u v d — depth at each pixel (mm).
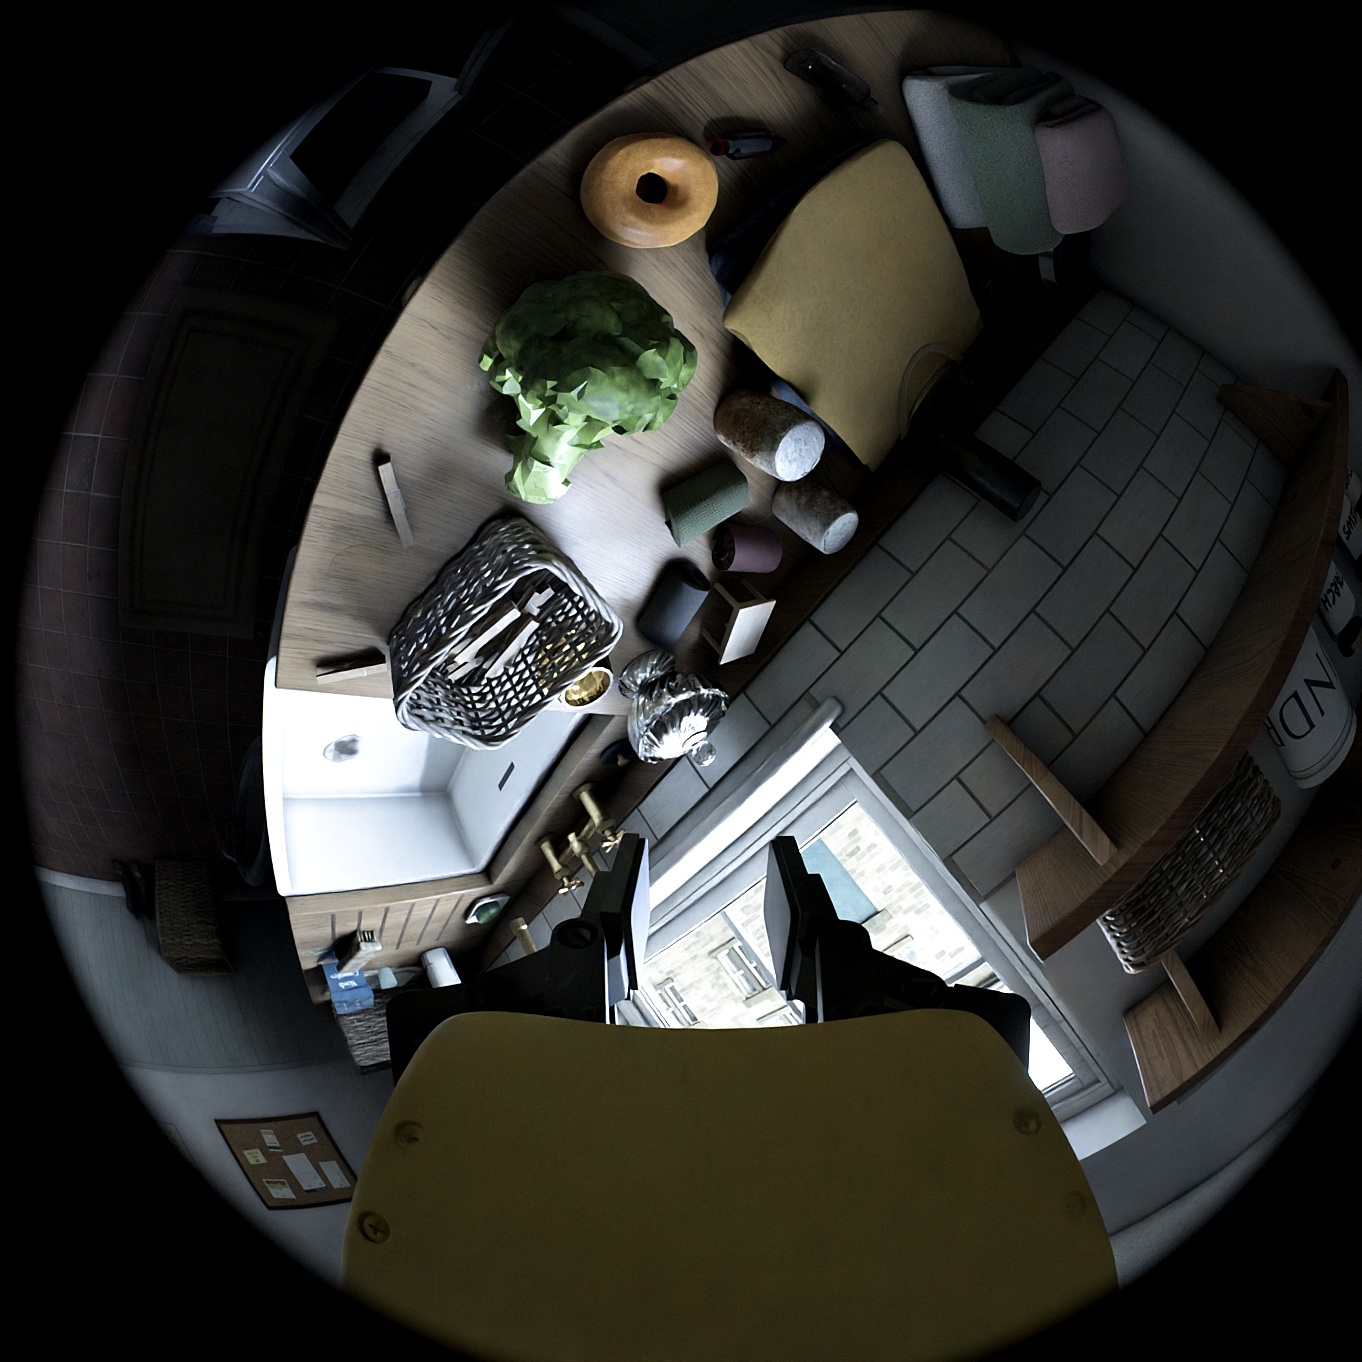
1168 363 329
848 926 93
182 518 431
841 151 180
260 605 781
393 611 326
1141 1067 223
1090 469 441
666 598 522
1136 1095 271
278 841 411
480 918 884
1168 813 229
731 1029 58
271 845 403
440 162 294
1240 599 299
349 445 205
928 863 688
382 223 350
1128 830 277
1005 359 492
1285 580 183
